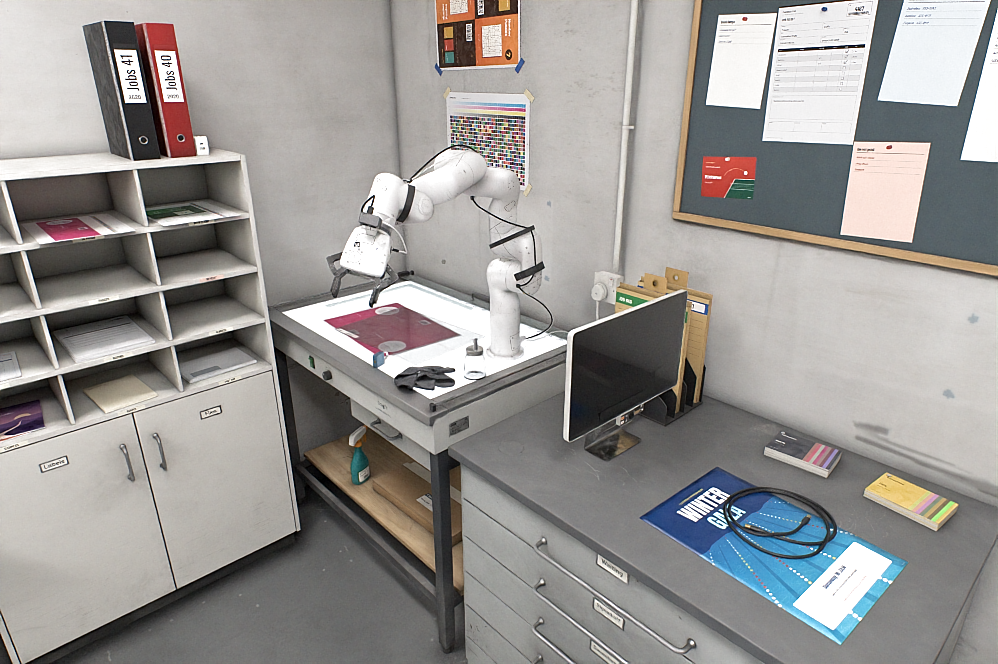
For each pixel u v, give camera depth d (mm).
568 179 2058
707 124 1647
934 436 1449
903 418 1489
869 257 1454
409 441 1883
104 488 1917
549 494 1415
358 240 1393
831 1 1367
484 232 2438
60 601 1920
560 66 1965
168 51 1764
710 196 1692
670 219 1816
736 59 1549
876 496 1386
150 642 2070
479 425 1803
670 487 1440
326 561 2415
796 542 1262
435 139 2513
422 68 2460
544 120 2069
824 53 1403
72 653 2030
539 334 2056
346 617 2166
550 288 2249
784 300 1628
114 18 1910
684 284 1741
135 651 2037
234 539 2275
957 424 1408
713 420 1720
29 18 1778
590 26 1848
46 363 1781
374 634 2100
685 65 1663
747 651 1058
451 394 1774
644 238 1898
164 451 2012
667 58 1695
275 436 2274
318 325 2265
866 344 1507
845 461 1537
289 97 2335
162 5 1985
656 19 1690
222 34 2124
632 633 1286
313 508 2711
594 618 1365
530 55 2043
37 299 1670
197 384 2050
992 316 1310
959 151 1270
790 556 1223
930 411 1442
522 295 2369
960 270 1330
